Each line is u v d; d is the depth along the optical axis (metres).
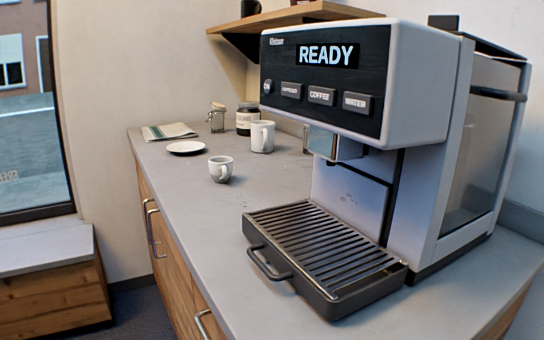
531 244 0.533
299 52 0.369
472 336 0.335
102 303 1.300
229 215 0.623
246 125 1.224
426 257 0.413
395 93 0.270
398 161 0.414
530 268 0.459
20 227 1.319
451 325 0.355
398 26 0.247
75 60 1.156
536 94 0.511
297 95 0.383
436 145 0.357
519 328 0.596
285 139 1.222
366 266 0.400
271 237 0.462
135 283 1.667
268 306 0.392
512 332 0.612
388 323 0.365
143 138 1.189
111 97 1.297
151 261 1.616
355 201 0.491
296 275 0.399
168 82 1.412
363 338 0.343
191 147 1.048
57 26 1.064
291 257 0.416
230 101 1.611
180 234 0.546
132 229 1.561
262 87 0.464
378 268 0.396
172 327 1.442
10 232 1.266
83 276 1.213
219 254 0.496
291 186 0.776
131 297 1.609
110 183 1.425
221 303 0.393
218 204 0.667
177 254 0.740
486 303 0.388
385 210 0.445
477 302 0.392
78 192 1.352
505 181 0.500
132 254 1.605
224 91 1.574
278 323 0.365
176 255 0.758
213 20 1.410
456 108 0.331
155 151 1.022
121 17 1.192
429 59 0.279
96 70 1.220
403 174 0.410
